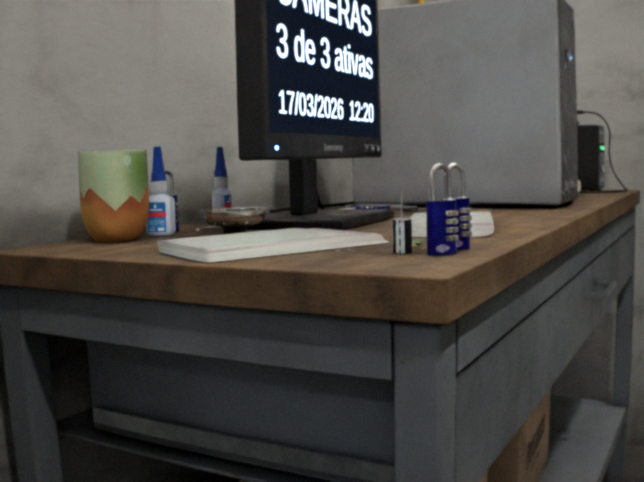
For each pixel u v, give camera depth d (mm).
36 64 905
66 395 965
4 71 862
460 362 607
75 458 978
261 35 845
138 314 711
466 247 715
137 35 1065
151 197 936
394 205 1278
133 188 871
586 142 1728
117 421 807
